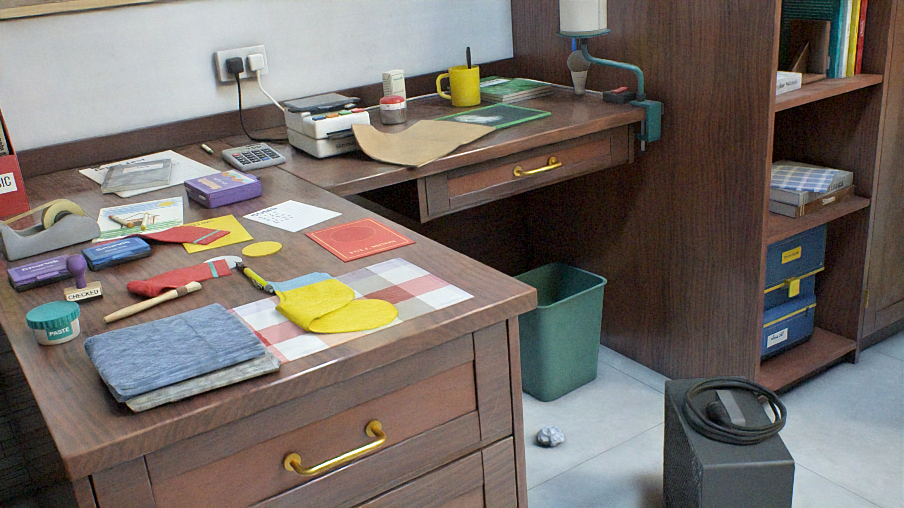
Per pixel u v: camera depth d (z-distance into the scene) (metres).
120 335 1.035
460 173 1.865
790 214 2.118
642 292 2.372
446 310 1.113
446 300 1.140
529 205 2.702
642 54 2.142
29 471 2.010
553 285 2.450
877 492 1.868
